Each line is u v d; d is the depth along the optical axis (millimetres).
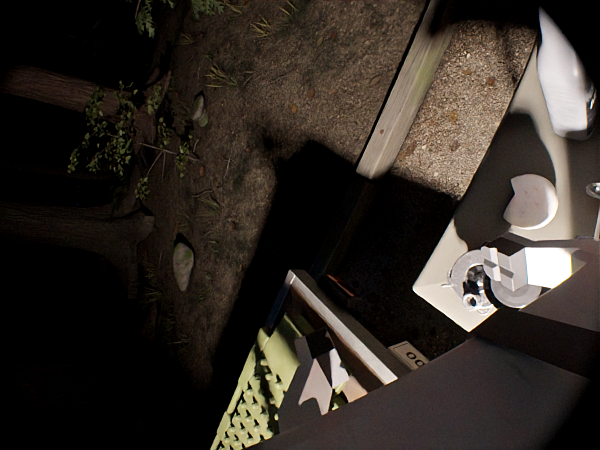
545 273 106
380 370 612
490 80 1023
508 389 58
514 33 952
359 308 1393
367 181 1295
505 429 51
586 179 292
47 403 2602
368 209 1388
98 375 2962
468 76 1091
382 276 1317
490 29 1023
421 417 62
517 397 56
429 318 1137
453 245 409
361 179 1316
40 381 2575
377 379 616
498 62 1003
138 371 3158
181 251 2692
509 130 362
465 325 386
